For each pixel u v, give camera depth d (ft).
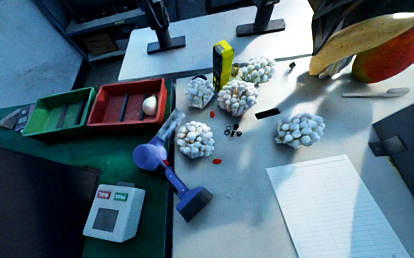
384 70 1.054
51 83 4.858
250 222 1.040
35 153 1.678
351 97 1.256
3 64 3.710
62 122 1.760
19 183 0.809
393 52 0.984
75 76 5.800
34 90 4.353
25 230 0.821
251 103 1.173
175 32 2.101
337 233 0.923
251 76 1.386
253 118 1.348
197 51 1.856
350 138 1.132
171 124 1.118
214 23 2.015
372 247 0.870
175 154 1.351
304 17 1.742
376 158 1.050
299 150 1.167
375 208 0.937
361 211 0.944
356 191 0.989
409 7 4.628
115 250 1.130
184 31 2.071
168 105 1.593
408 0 4.742
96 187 1.357
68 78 5.490
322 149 1.139
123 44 5.732
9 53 3.842
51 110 1.894
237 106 1.173
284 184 1.084
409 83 1.212
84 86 6.102
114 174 1.387
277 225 1.004
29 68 4.266
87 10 5.568
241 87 1.111
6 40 3.800
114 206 1.026
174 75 1.822
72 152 1.584
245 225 1.038
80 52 5.856
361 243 0.886
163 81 1.489
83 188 1.217
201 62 1.766
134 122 1.351
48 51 4.834
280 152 1.187
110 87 1.647
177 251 1.053
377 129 1.095
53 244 0.959
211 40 1.889
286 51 1.591
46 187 0.941
